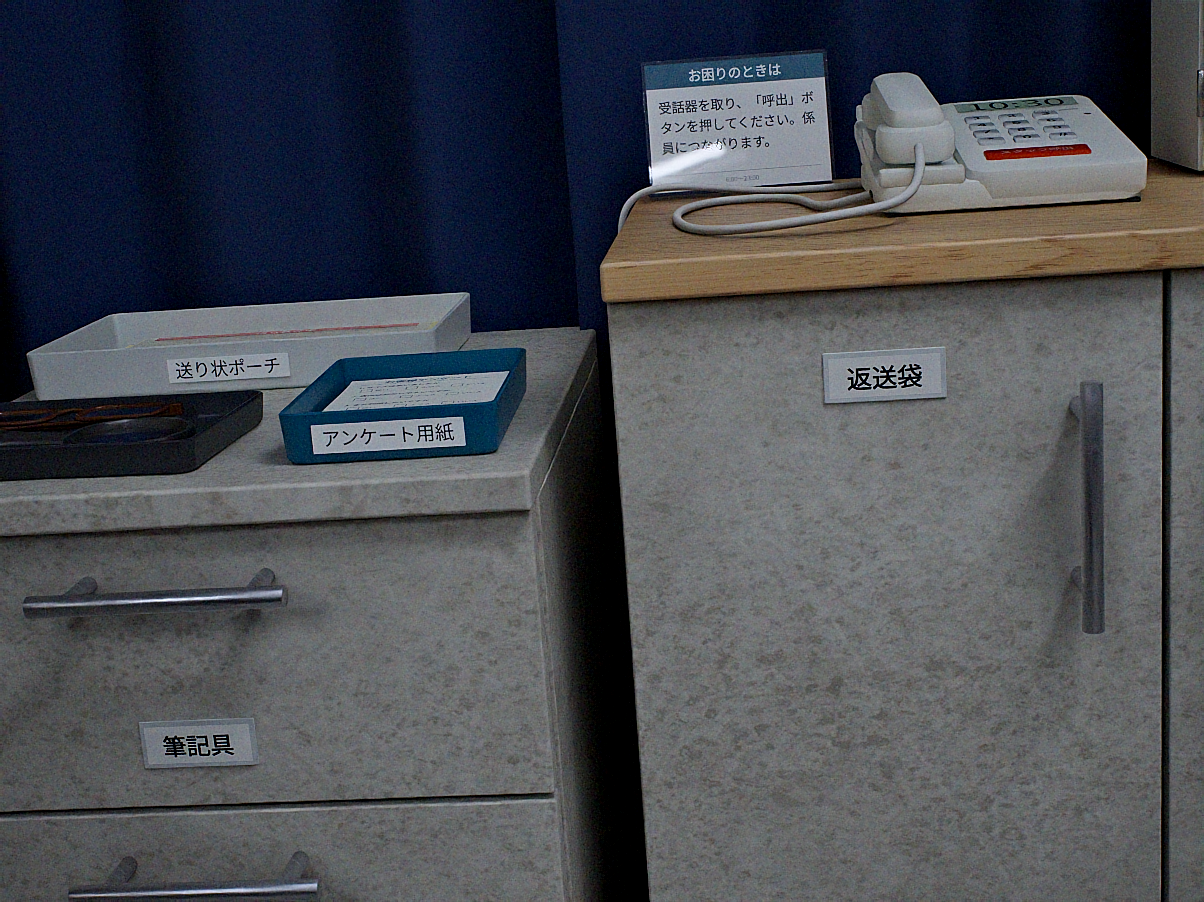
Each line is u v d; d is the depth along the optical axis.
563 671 1.058
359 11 1.414
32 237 1.430
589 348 1.333
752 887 1.065
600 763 1.252
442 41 1.375
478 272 1.424
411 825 1.017
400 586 0.983
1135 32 1.377
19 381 1.467
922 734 1.034
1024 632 1.014
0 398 1.542
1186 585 1.000
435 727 1.001
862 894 1.061
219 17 1.381
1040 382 0.979
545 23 1.419
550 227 1.458
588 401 1.303
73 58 1.434
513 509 0.954
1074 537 0.999
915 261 0.957
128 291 1.491
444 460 0.987
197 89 1.393
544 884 1.019
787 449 1.000
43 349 1.270
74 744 1.021
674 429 1.002
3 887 1.047
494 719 0.997
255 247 1.423
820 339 0.983
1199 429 0.979
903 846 1.051
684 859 1.065
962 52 1.405
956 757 1.035
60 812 1.040
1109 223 0.979
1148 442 0.983
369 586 0.984
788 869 1.061
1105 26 1.335
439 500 0.956
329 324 1.399
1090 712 1.022
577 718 1.120
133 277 1.491
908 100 1.103
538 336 1.375
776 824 1.054
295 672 1.000
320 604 0.989
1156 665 1.013
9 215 1.424
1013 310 0.971
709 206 1.225
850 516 1.006
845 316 0.979
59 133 1.433
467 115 1.398
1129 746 1.026
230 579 0.990
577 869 1.076
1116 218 0.998
